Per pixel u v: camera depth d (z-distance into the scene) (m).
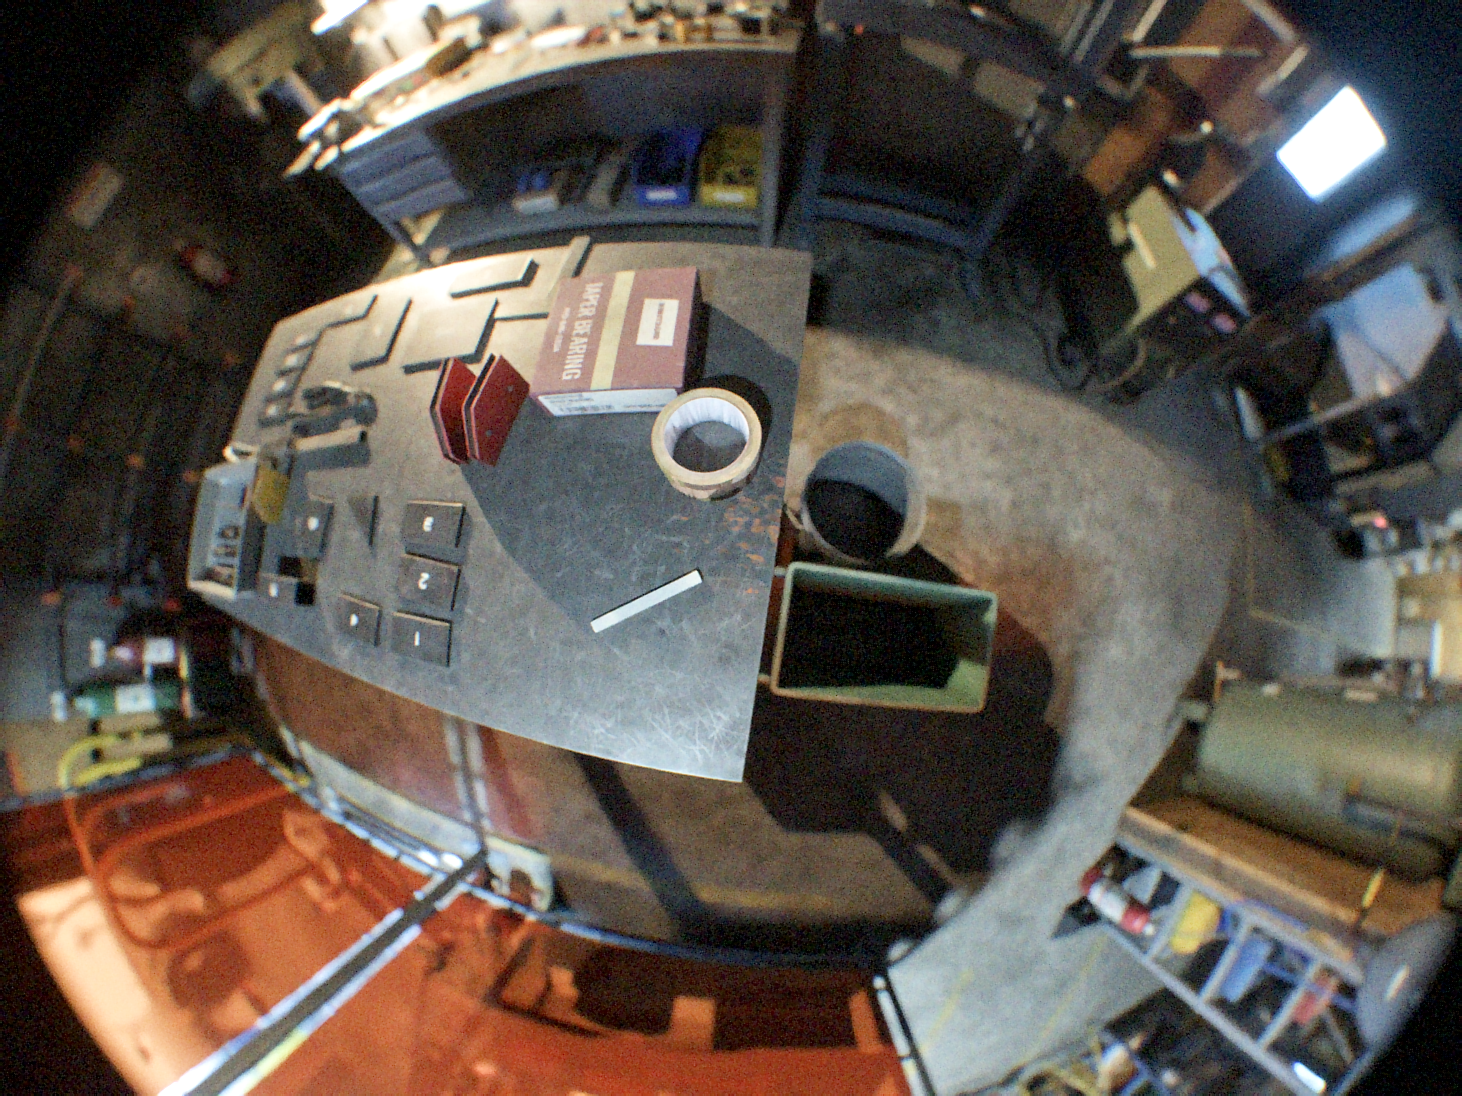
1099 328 1.073
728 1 0.505
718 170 1.156
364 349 0.417
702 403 0.366
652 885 1.176
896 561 1.260
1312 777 0.440
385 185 0.738
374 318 0.421
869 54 0.673
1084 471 1.286
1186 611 1.239
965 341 1.324
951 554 1.261
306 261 1.215
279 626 0.390
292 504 0.405
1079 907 1.117
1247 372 1.294
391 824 1.180
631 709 0.385
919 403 1.300
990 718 1.218
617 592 0.393
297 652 1.234
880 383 1.306
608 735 0.383
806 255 0.425
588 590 0.394
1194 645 1.227
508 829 1.190
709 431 0.406
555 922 0.933
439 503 0.396
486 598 0.393
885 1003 1.118
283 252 1.016
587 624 0.391
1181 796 1.141
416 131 0.557
